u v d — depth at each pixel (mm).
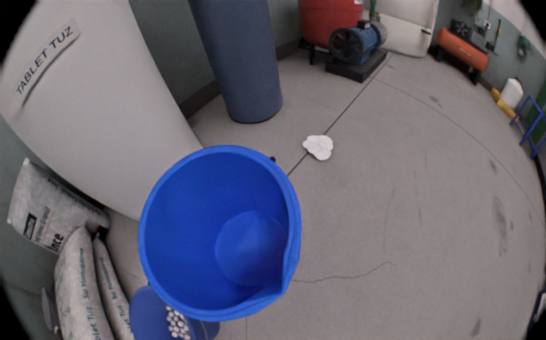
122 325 222
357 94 741
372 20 720
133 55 200
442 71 931
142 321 227
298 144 611
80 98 127
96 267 318
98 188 237
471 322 151
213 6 292
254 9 336
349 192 492
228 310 156
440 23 827
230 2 291
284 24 881
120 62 174
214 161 302
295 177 543
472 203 374
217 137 689
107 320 207
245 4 311
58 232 258
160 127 321
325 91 773
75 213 344
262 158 259
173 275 226
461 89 774
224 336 313
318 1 540
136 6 274
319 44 779
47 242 198
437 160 497
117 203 298
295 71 920
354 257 394
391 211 439
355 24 622
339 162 551
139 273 415
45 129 85
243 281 391
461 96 719
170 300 161
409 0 595
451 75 903
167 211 286
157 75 301
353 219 448
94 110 161
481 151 471
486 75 733
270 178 267
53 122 95
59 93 86
